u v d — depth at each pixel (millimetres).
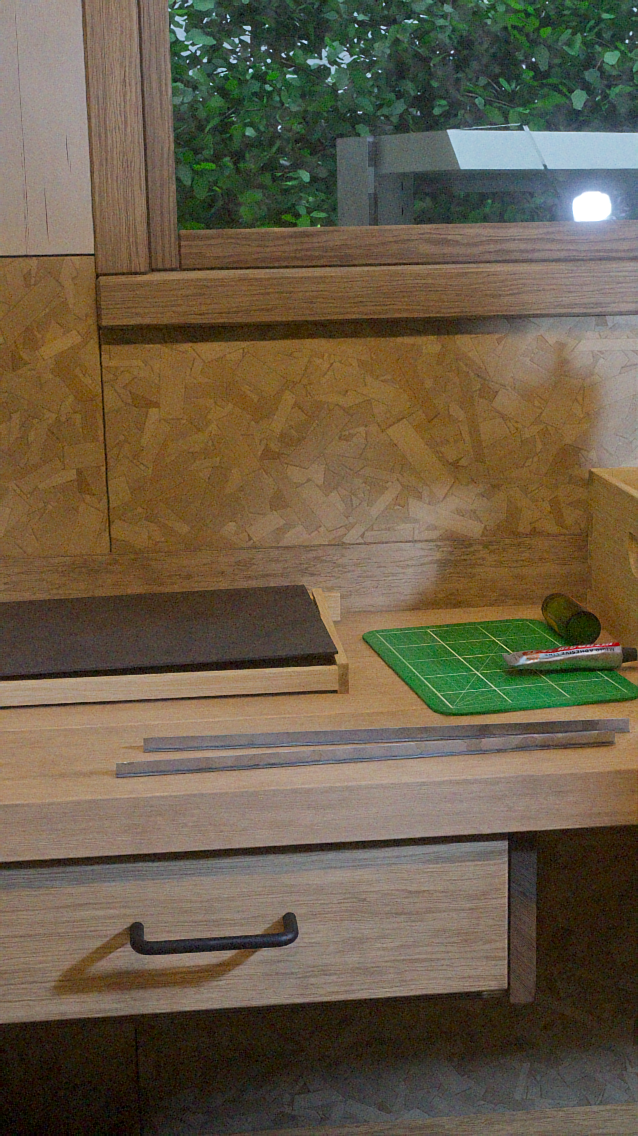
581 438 1608
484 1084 1754
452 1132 1688
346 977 1172
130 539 1584
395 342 1568
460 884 1165
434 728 1214
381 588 1604
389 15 5263
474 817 1143
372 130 5606
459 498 1608
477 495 1610
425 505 1606
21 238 1511
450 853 1159
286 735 1208
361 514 1602
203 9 5035
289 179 5547
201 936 1154
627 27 5371
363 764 1165
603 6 5616
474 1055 1745
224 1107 1728
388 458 1592
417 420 1587
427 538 1614
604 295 1560
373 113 5340
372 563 1598
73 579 1571
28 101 1485
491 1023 1739
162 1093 1717
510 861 1185
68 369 1542
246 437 1574
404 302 1542
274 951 1162
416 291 1541
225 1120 1732
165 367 1551
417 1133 1688
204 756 1190
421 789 1134
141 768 1151
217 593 1523
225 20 5315
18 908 1135
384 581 1603
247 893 1150
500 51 5290
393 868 1157
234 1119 1733
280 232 1610
